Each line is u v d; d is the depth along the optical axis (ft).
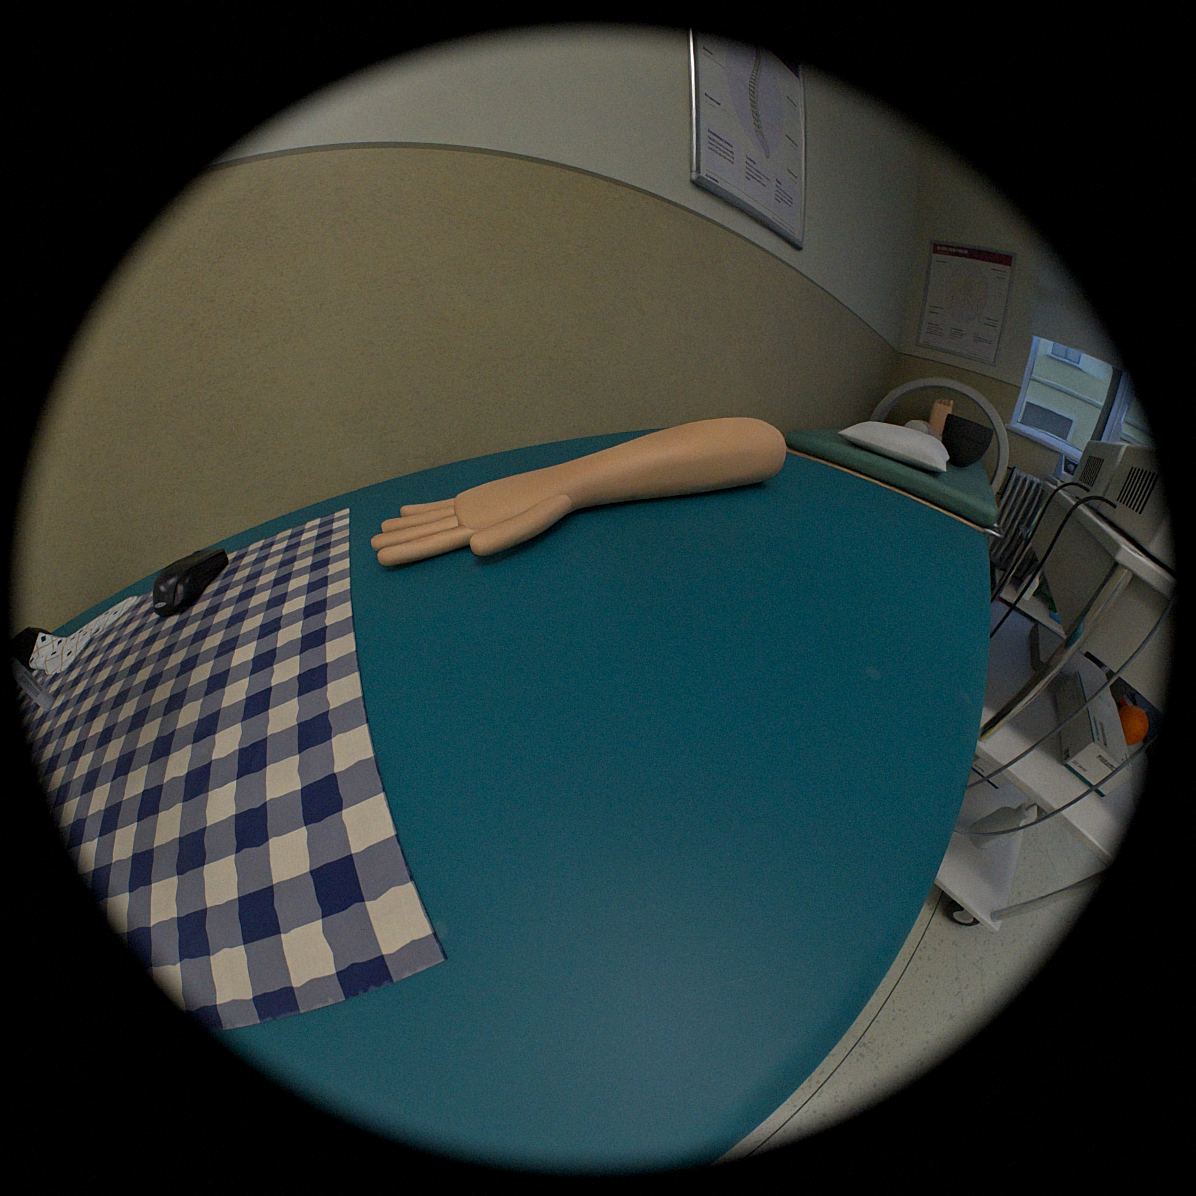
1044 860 1.145
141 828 0.221
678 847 0.330
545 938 0.253
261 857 0.264
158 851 0.210
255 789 0.334
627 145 1.091
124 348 0.486
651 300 1.872
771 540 0.909
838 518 1.069
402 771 0.398
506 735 0.453
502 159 0.927
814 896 0.262
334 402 1.268
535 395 1.867
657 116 0.987
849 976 0.183
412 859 0.308
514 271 1.367
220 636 0.585
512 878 0.303
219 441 1.000
